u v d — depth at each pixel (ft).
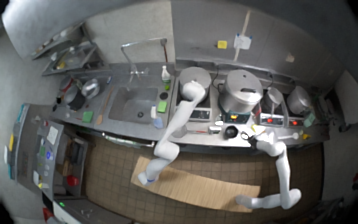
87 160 6.022
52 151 3.360
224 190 3.226
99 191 5.163
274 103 3.266
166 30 3.120
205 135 3.617
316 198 3.182
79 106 4.153
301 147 4.871
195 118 3.676
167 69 4.432
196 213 4.678
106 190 5.233
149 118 5.005
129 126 3.853
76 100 3.904
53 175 2.891
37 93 3.358
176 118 1.925
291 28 2.027
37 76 3.192
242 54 3.430
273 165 5.395
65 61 2.915
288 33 2.214
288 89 4.123
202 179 3.461
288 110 3.440
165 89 4.341
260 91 2.923
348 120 1.534
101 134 5.935
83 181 5.354
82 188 5.120
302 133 3.131
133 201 5.028
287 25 2.018
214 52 3.596
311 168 4.613
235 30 2.772
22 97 2.353
